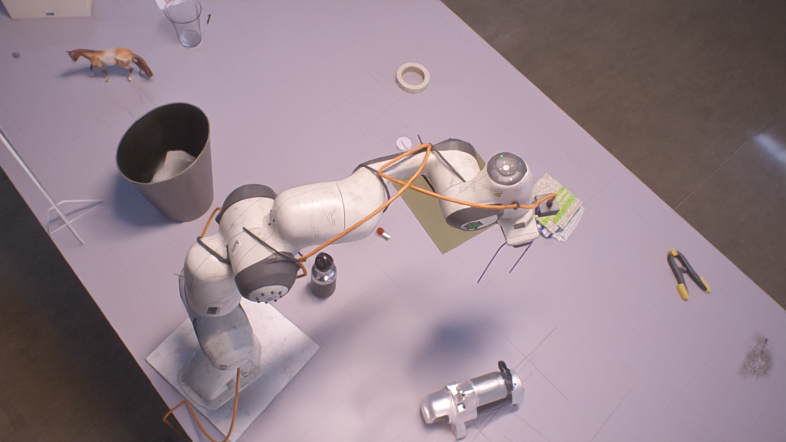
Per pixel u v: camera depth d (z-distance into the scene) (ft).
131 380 8.162
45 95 6.529
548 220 6.270
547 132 6.941
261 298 3.539
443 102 6.989
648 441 5.523
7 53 6.721
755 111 11.282
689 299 6.186
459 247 6.200
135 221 5.992
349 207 3.492
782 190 10.549
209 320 4.319
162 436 7.895
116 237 5.901
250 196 3.664
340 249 6.067
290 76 6.947
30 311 8.437
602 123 10.822
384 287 5.934
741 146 10.895
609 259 6.301
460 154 3.927
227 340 4.270
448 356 5.694
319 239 3.504
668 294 6.189
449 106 6.972
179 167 5.938
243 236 3.550
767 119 11.225
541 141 6.878
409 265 6.061
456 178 3.854
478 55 7.350
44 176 6.112
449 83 7.119
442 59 7.269
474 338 5.794
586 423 5.542
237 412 5.268
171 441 7.879
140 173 5.704
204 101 6.687
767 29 12.267
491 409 5.326
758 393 5.819
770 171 10.705
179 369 5.380
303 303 5.787
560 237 6.330
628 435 5.530
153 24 7.090
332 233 3.495
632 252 6.363
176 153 5.953
